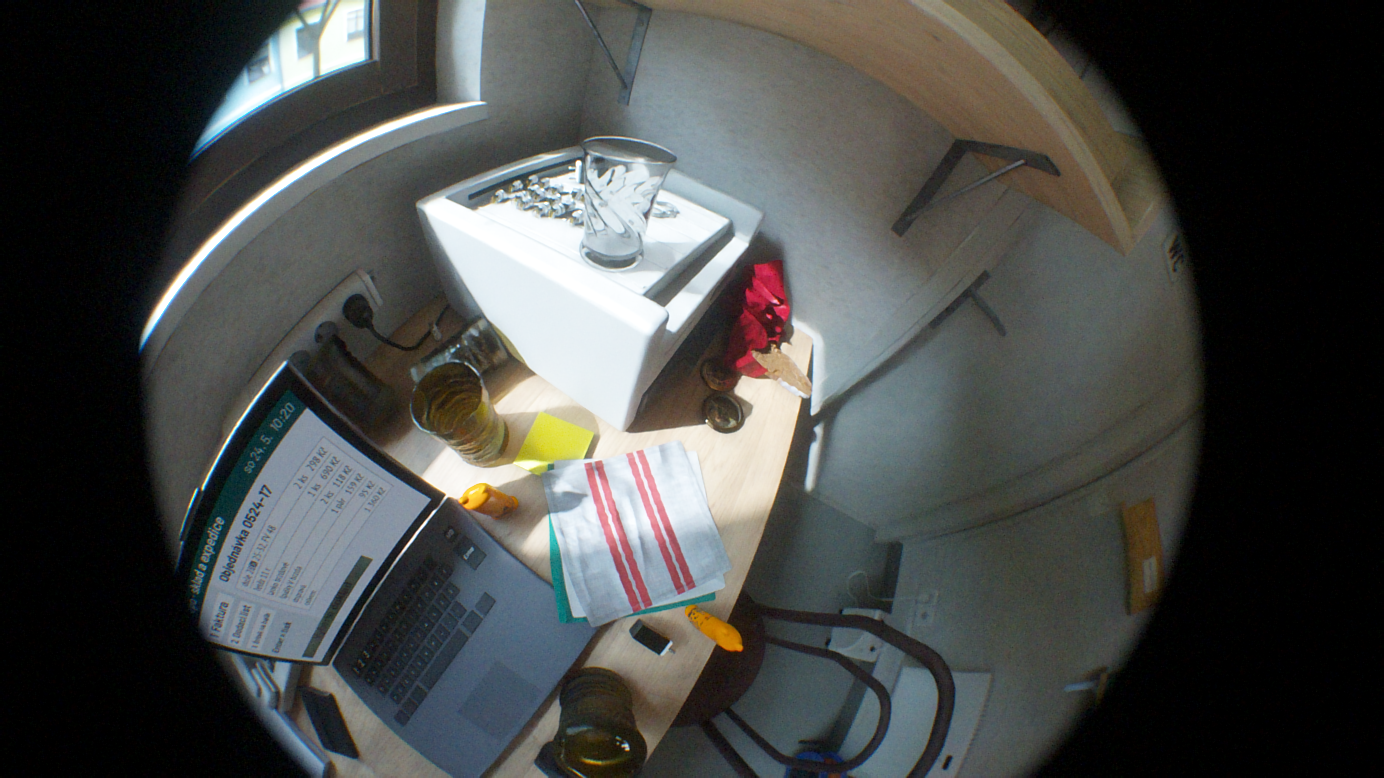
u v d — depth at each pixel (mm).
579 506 303
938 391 584
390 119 179
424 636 160
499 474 298
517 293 247
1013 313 341
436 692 127
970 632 451
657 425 388
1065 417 335
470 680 152
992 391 477
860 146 289
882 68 149
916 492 897
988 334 410
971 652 386
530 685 172
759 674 745
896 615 830
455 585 206
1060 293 232
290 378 81
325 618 89
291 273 129
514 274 227
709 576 297
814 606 937
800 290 534
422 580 193
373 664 109
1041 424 407
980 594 519
